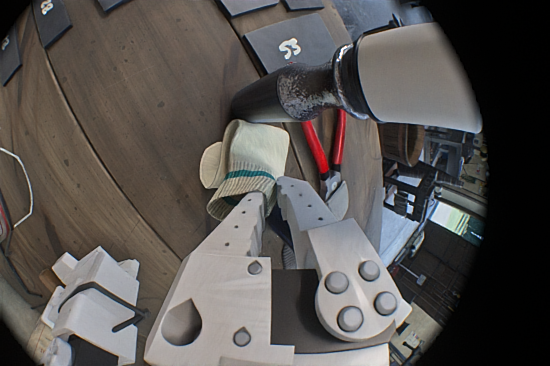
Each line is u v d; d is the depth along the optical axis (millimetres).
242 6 118
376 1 956
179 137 149
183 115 145
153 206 160
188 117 147
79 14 87
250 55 143
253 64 149
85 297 78
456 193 1691
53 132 115
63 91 109
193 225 176
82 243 150
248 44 134
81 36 97
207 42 130
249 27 133
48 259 141
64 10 75
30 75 89
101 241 155
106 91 121
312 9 135
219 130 156
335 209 199
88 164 133
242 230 72
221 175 150
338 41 156
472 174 1462
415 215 1022
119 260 166
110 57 113
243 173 116
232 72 144
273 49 137
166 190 159
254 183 103
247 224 74
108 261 123
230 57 139
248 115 126
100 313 79
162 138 146
